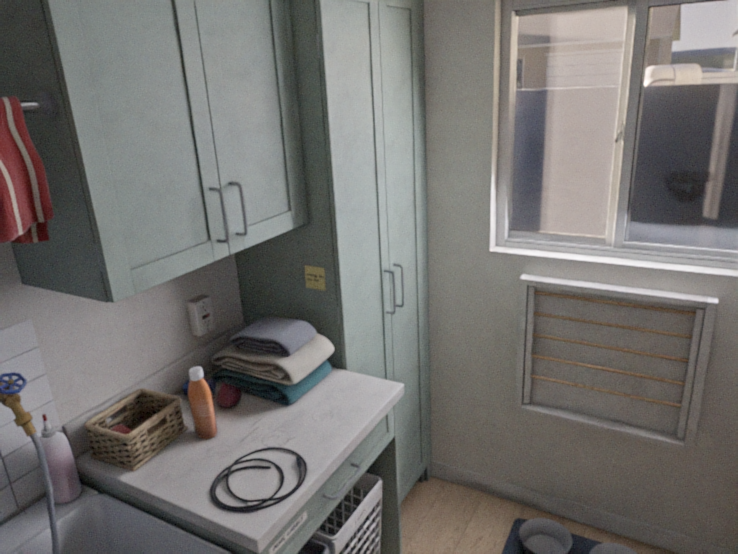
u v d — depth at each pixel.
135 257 1.229
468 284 2.315
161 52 1.222
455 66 2.060
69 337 1.471
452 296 2.369
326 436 1.540
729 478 2.048
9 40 1.080
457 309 2.377
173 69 1.254
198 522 1.298
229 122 1.422
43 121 1.108
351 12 1.654
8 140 1.010
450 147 2.167
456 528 2.410
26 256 1.297
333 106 1.623
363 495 2.006
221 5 1.352
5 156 1.006
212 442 1.542
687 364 1.985
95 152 1.110
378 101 1.842
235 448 1.512
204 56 1.318
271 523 1.250
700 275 1.883
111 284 1.178
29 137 1.040
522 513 2.470
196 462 1.465
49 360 1.431
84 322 1.503
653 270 1.950
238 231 1.491
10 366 1.341
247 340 1.745
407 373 2.336
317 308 1.859
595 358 2.142
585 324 2.119
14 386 1.355
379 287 2.024
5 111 0.998
